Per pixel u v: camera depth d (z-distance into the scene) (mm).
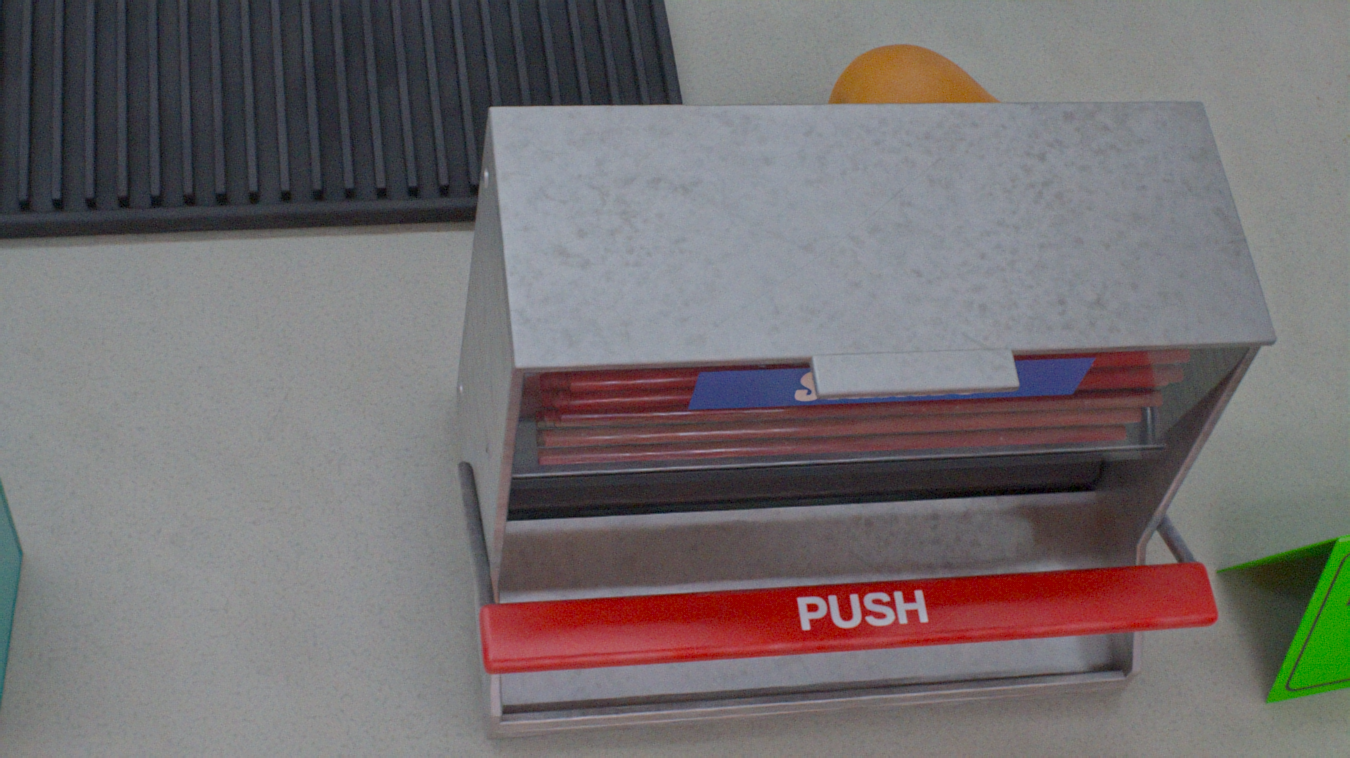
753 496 697
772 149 602
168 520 695
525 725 666
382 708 673
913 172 606
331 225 763
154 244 749
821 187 598
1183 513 761
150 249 748
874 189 601
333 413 726
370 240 765
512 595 680
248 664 673
